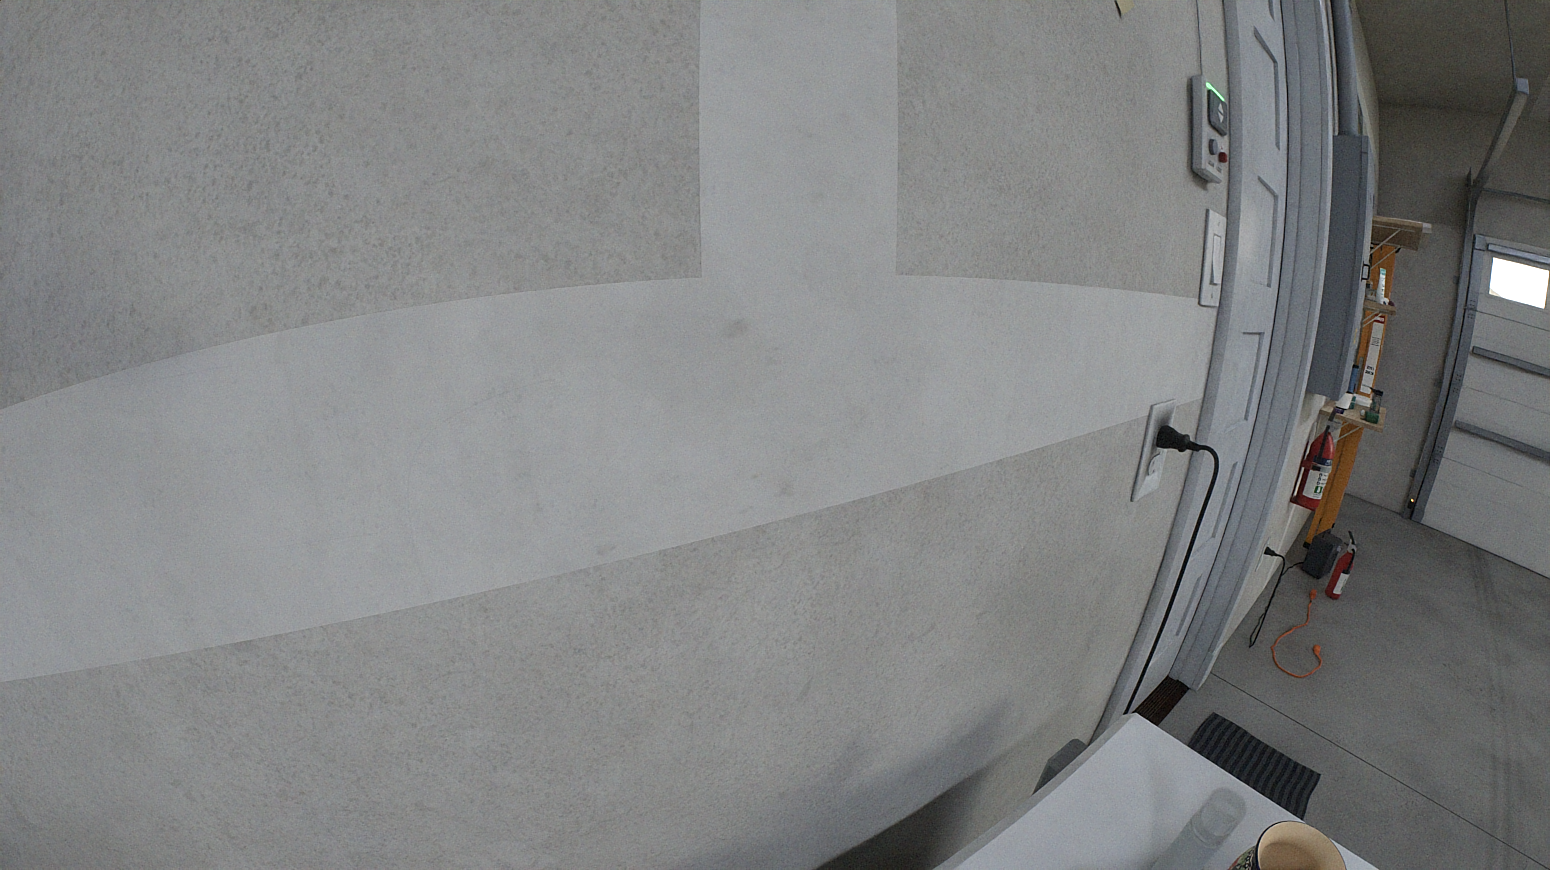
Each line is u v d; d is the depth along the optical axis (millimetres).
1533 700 810
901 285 306
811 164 253
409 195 168
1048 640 576
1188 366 576
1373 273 1699
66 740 104
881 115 263
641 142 209
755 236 252
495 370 210
